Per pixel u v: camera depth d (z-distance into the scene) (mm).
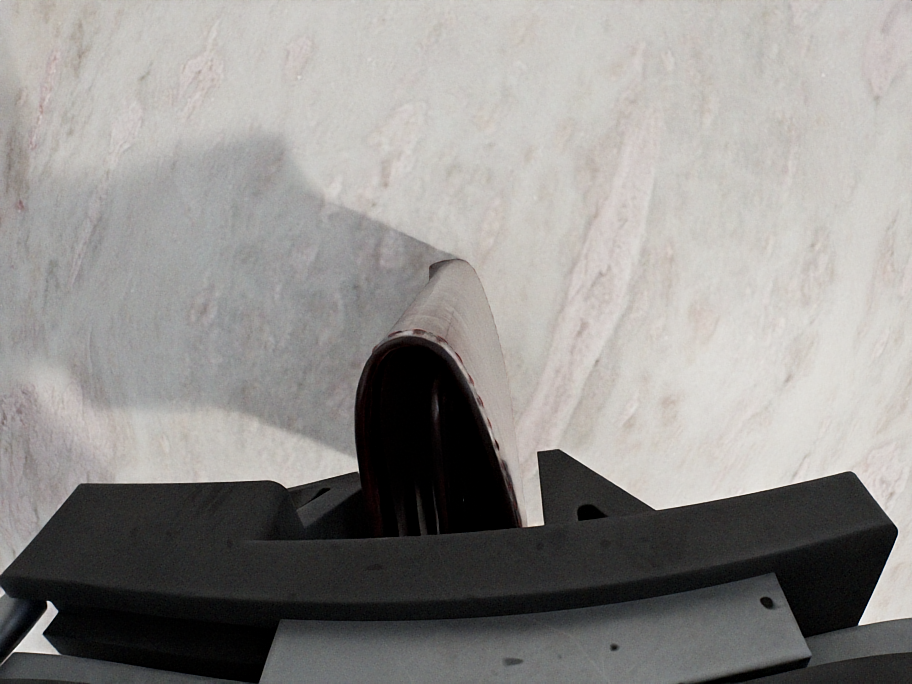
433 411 65
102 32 153
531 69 152
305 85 157
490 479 184
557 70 152
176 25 152
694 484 181
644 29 147
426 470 102
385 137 160
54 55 155
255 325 176
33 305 179
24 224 171
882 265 158
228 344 178
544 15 148
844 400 171
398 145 160
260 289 173
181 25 152
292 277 171
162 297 175
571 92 153
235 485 54
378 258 169
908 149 148
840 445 175
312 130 160
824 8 139
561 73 152
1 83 158
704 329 168
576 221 163
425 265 168
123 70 156
